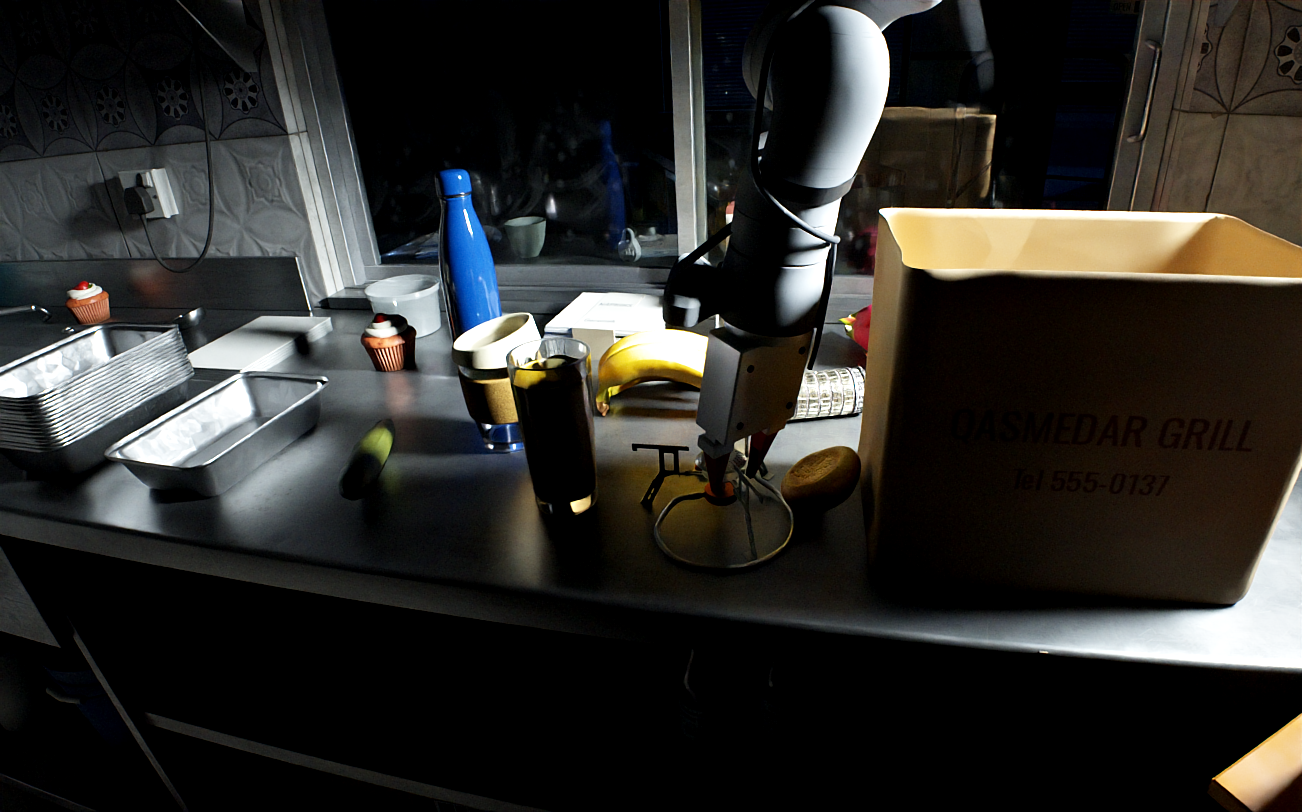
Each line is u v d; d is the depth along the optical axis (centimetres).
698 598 52.8
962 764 73.7
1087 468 45.5
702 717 75.8
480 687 88.2
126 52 108.3
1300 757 33.8
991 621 48.9
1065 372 42.9
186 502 67.7
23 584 76.1
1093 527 47.4
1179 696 45.4
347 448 76.2
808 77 37.3
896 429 46.9
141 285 127.4
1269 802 31.9
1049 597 50.6
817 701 88.1
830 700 88.1
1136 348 41.4
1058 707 79.4
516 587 54.9
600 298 104.6
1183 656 44.5
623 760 81.8
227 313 123.3
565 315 98.6
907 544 50.7
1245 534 45.3
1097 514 46.9
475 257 84.9
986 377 44.1
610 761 81.8
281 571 60.4
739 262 46.7
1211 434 42.8
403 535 61.5
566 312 99.7
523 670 90.6
